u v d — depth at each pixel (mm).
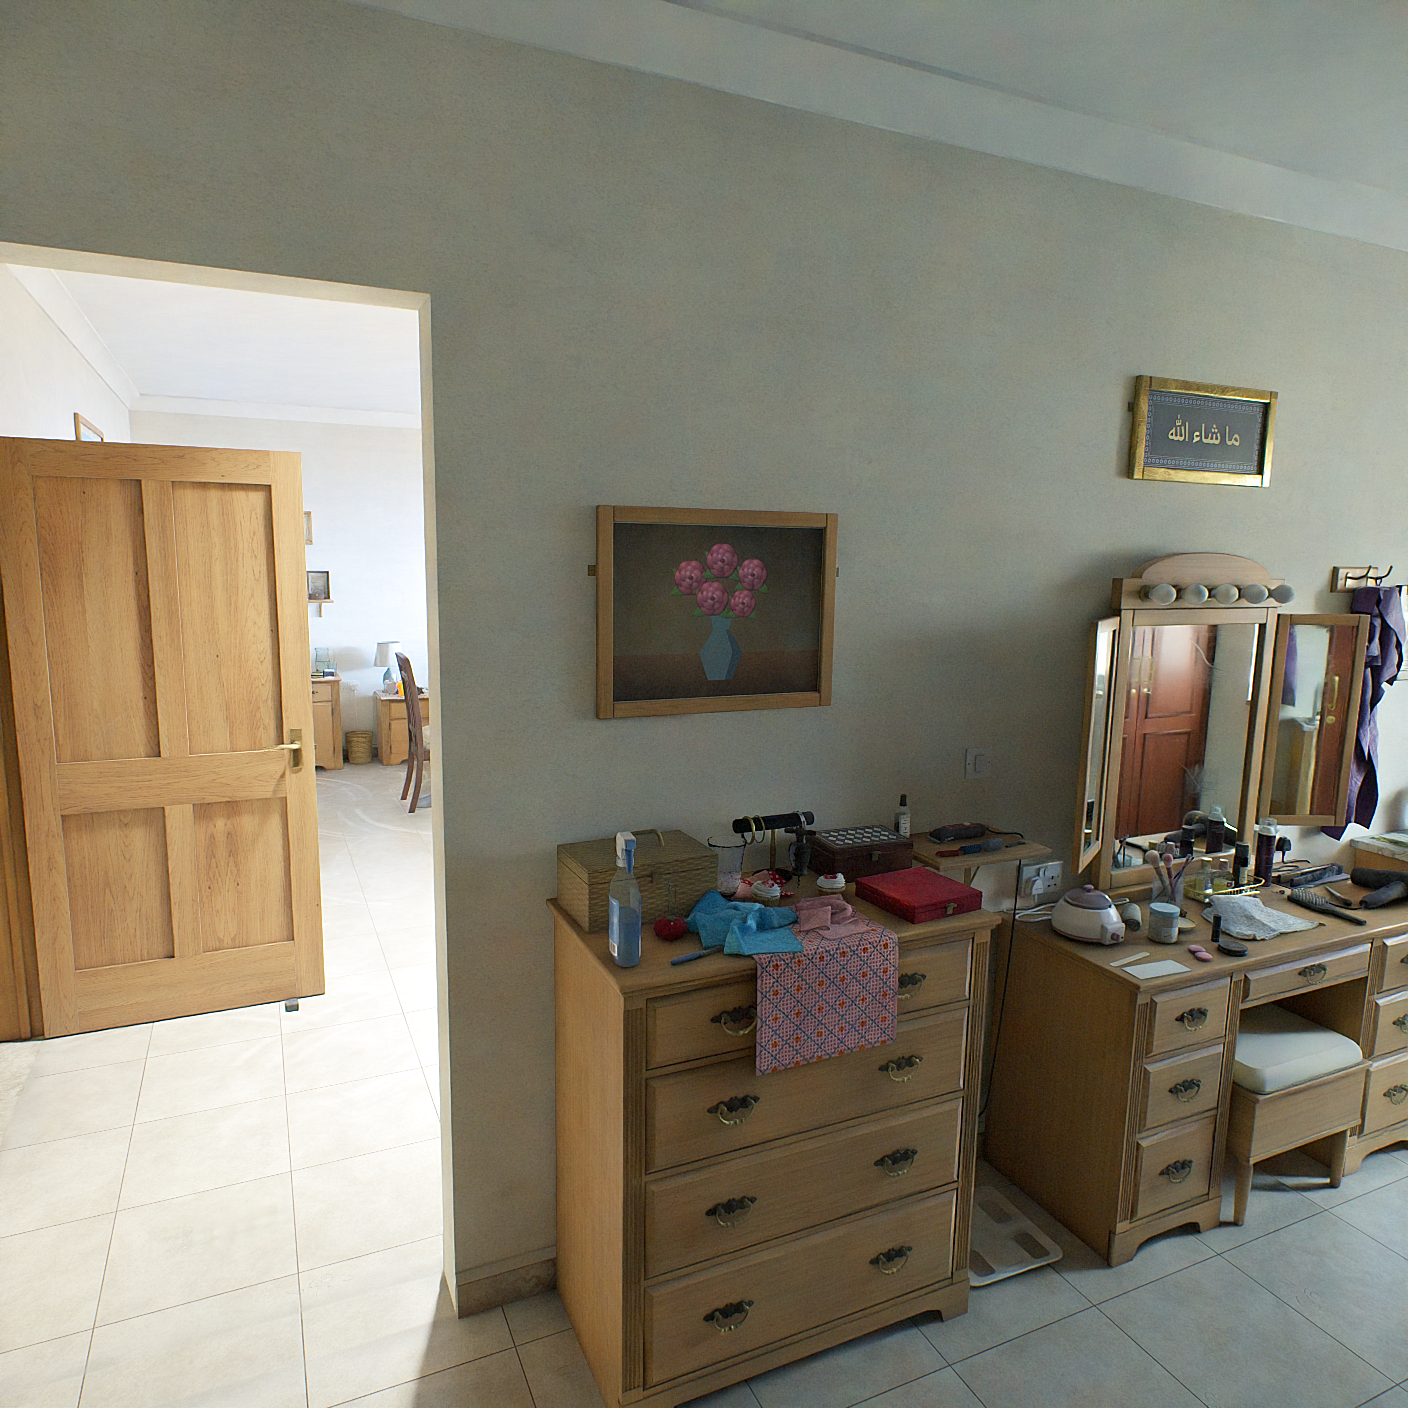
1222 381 2835
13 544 3210
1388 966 2739
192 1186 2686
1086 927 2525
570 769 2172
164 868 3553
